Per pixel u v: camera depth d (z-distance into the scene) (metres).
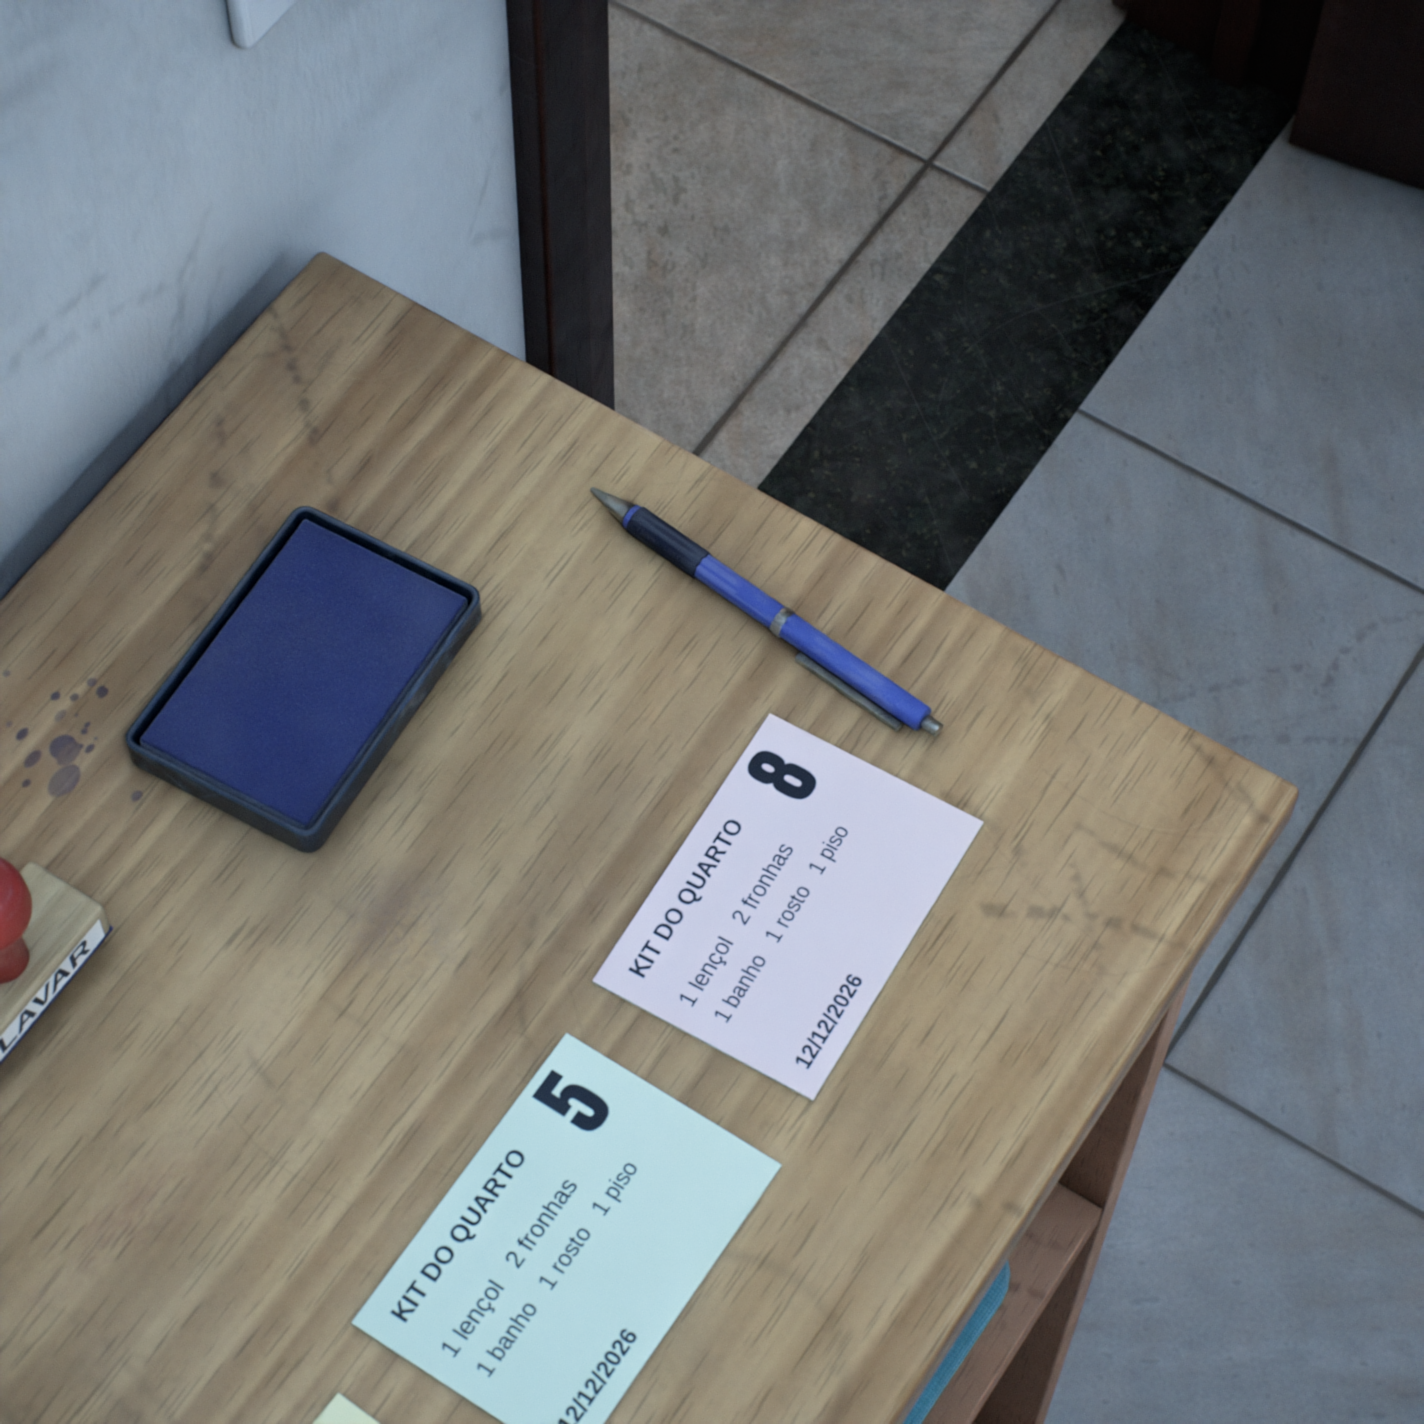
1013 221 2.361
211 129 1.023
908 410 2.275
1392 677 2.173
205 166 1.031
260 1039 0.950
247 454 1.053
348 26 1.067
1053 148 2.395
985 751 1.002
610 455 1.055
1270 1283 1.959
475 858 0.981
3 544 1.039
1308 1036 2.041
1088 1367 1.931
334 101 1.085
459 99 1.167
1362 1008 2.051
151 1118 0.937
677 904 0.972
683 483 1.050
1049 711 1.010
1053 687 1.014
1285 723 2.154
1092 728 1.007
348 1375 0.900
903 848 0.983
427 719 1.004
